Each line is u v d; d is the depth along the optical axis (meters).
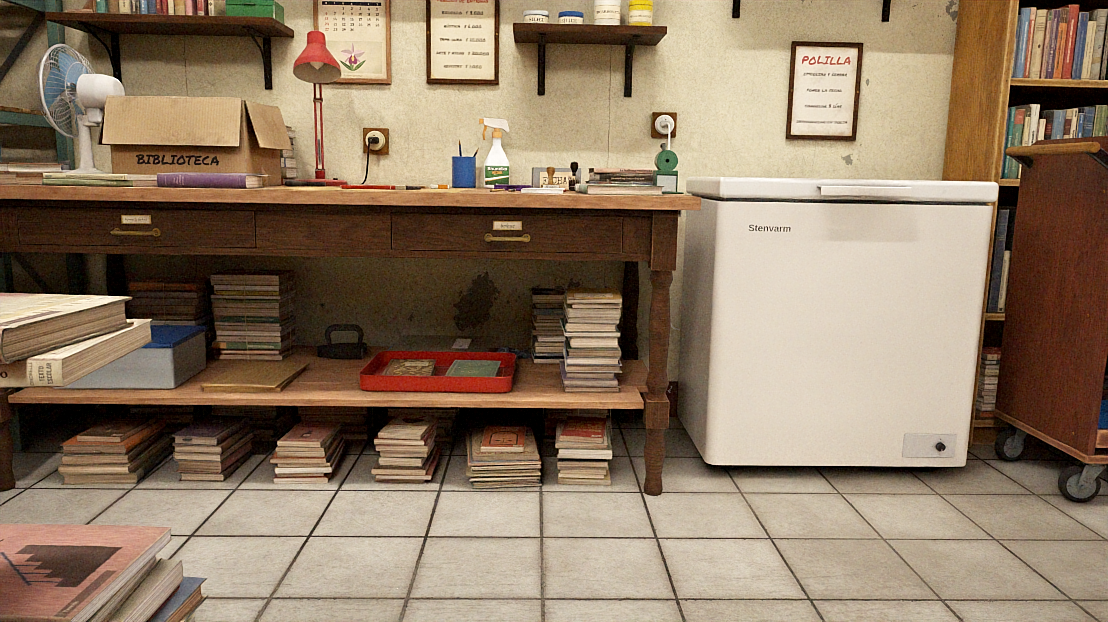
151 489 2.174
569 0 2.676
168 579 0.715
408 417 2.379
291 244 2.067
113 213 2.040
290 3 2.655
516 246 2.080
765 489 2.250
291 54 2.681
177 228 2.050
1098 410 2.102
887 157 2.788
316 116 2.648
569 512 2.074
